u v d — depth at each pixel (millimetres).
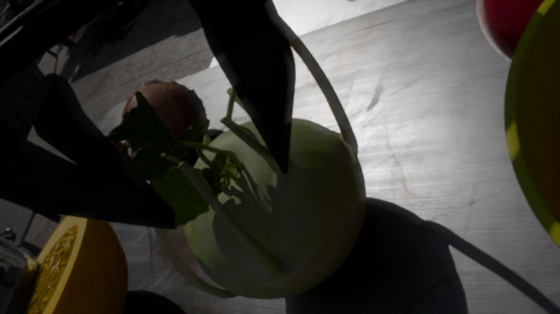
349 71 318
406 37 295
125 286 311
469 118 233
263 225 192
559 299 161
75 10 110
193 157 372
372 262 234
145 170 177
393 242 231
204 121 199
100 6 113
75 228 313
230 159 198
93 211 156
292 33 179
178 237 359
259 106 138
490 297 183
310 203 193
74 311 264
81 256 269
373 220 246
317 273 201
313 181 196
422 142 248
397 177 249
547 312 162
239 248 196
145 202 176
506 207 197
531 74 87
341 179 202
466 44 257
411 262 218
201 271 322
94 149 166
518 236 187
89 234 281
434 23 283
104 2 113
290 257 193
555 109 97
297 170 196
